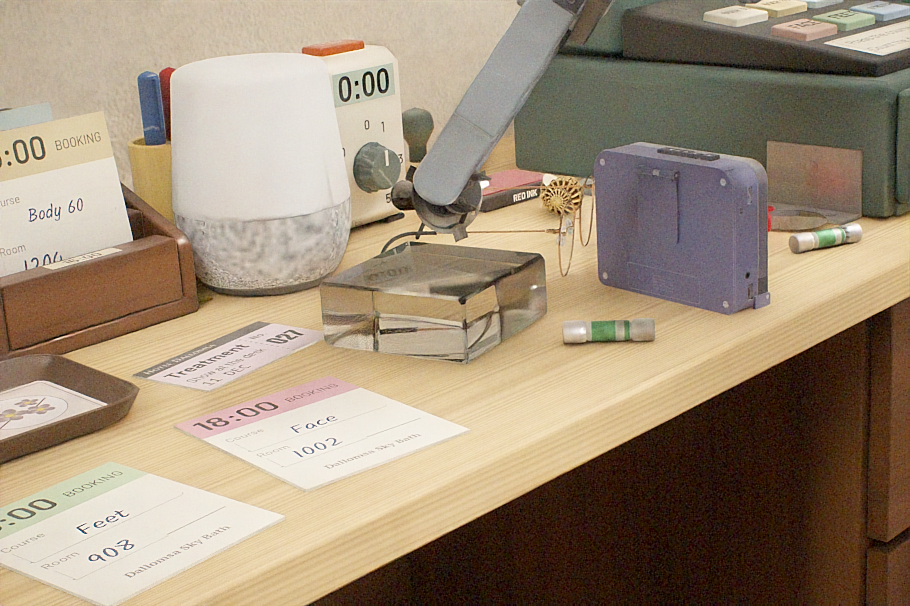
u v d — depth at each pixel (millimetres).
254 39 1288
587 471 1295
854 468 1116
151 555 678
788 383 1135
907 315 1086
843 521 1134
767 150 1194
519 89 798
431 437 789
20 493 755
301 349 939
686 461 1220
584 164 1324
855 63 1145
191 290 1017
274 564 671
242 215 1016
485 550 1406
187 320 1008
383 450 776
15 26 1128
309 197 1027
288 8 1309
